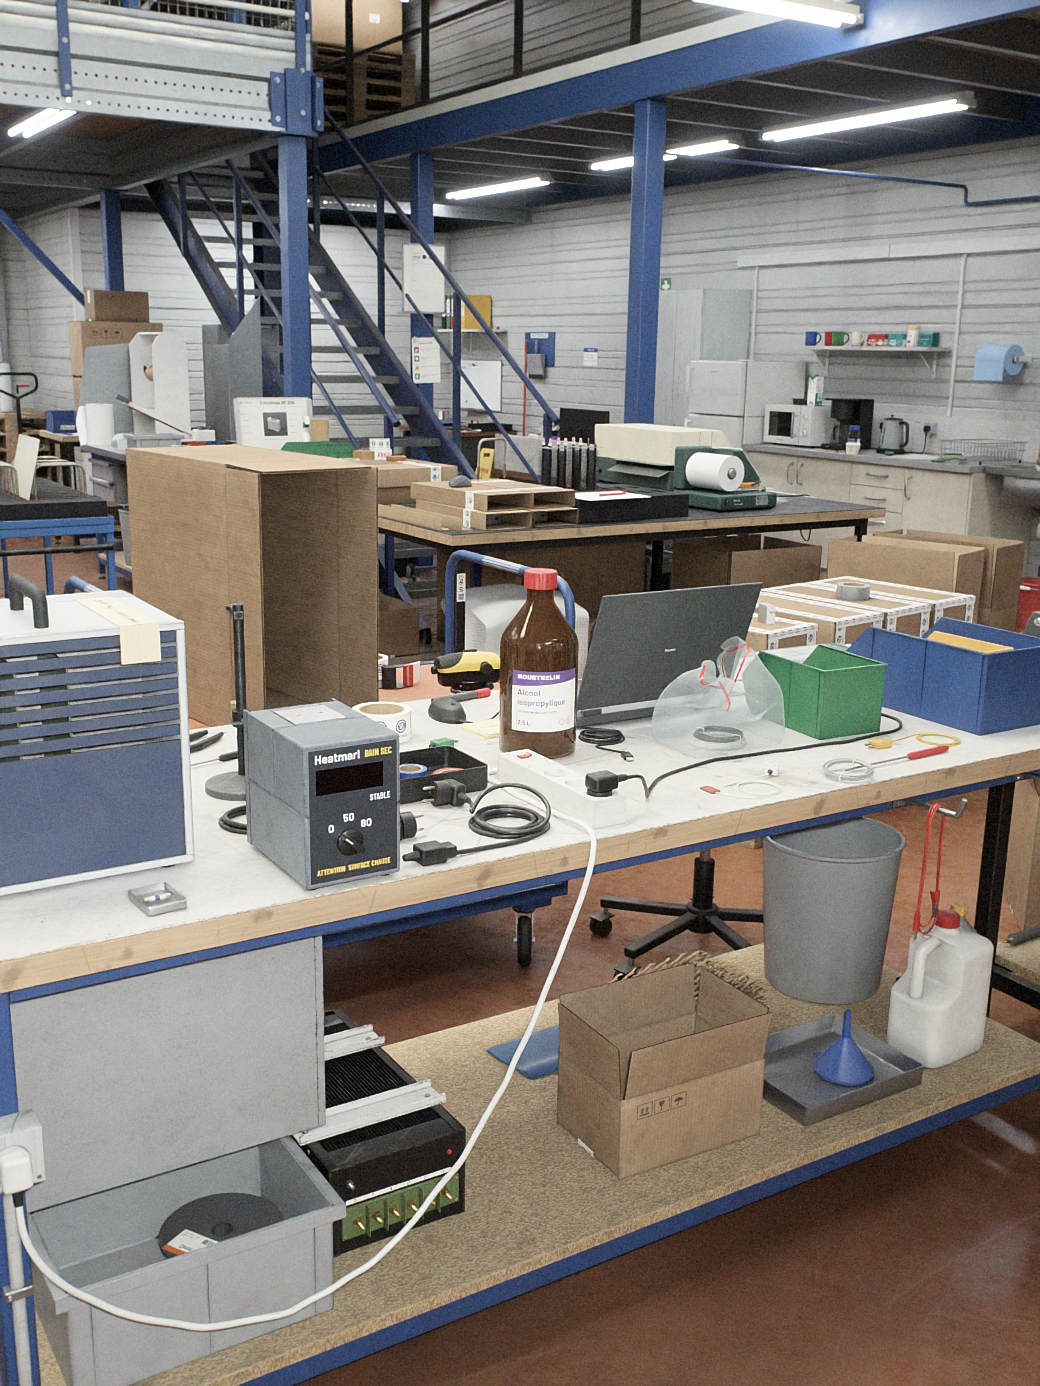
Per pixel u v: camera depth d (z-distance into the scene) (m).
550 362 12.404
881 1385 2.073
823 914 2.849
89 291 10.113
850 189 9.157
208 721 3.123
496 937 3.627
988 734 2.462
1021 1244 2.408
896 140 8.693
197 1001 1.863
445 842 1.821
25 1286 1.635
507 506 5.131
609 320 11.595
